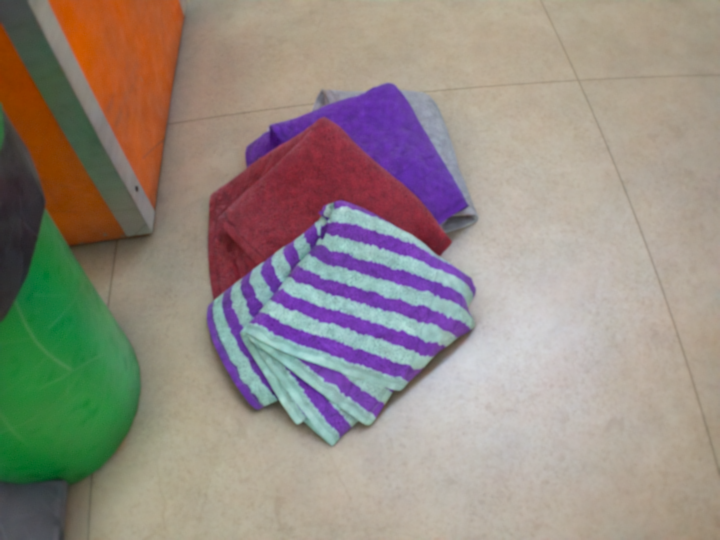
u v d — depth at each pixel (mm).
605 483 535
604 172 720
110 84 612
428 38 867
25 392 418
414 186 651
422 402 592
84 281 506
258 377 587
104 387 525
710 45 836
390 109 697
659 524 510
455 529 527
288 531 536
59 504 517
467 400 589
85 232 696
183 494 559
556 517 524
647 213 685
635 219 682
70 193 636
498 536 520
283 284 598
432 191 656
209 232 708
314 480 560
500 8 897
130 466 576
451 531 526
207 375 622
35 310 404
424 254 605
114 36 629
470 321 612
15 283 361
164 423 597
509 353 611
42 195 398
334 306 593
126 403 575
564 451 555
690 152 729
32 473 503
